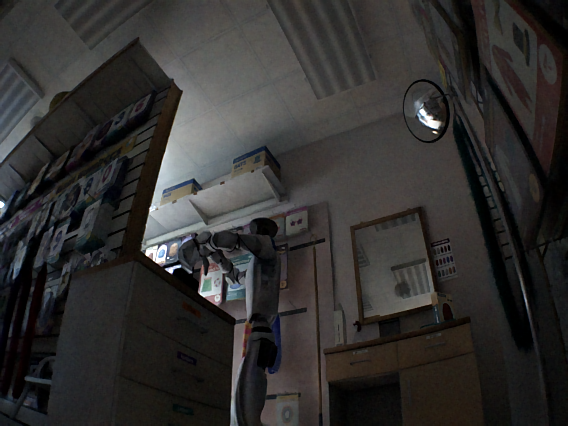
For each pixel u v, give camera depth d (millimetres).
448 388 1635
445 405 1596
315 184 3306
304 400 2336
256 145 3637
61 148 2677
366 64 2786
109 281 1113
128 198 1762
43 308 1625
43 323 1556
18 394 1218
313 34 2587
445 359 1734
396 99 3142
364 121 3370
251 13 2511
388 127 3248
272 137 3553
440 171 2761
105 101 2344
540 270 1069
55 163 2599
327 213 3059
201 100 3177
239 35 2666
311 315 2656
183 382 1133
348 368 1961
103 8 2272
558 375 864
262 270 1554
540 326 994
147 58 2100
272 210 3386
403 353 1857
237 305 3005
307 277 2838
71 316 1132
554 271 536
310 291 2763
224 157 3766
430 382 1701
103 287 1114
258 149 3319
